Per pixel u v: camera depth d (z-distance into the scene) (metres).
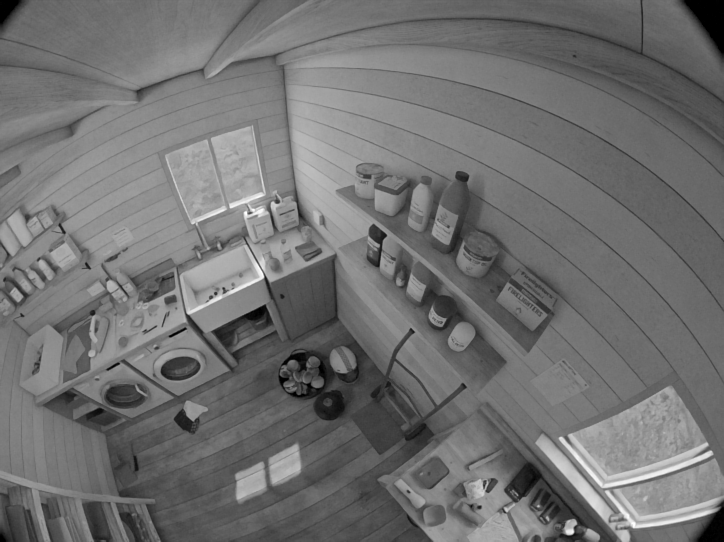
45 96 0.128
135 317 1.388
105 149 0.921
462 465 0.910
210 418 1.788
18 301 0.750
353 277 1.783
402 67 0.664
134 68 0.422
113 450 1.369
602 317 0.470
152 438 1.562
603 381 0.493
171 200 1.428
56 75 0.140
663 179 0.226
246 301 1.714
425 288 0.947
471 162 0.665
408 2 0.325
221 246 1.847
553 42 0.258
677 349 0.262
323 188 1.578
